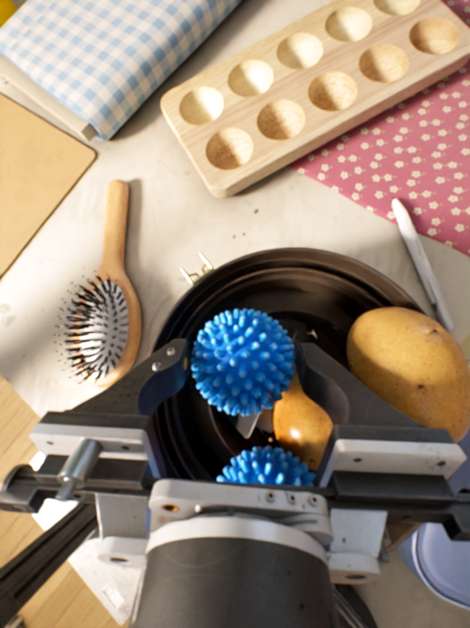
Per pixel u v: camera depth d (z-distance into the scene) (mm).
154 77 289
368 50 262
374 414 110
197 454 210
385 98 249
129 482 90
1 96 338
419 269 243
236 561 59
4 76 314
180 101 273
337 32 285
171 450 199
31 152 317
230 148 276
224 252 273
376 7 282
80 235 294
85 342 237
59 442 94
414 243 244
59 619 1037
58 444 95
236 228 276
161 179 295
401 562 212
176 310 193
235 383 144
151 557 69
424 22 262
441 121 273
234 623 51
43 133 320
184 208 286
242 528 65
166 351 149
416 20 260
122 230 278
